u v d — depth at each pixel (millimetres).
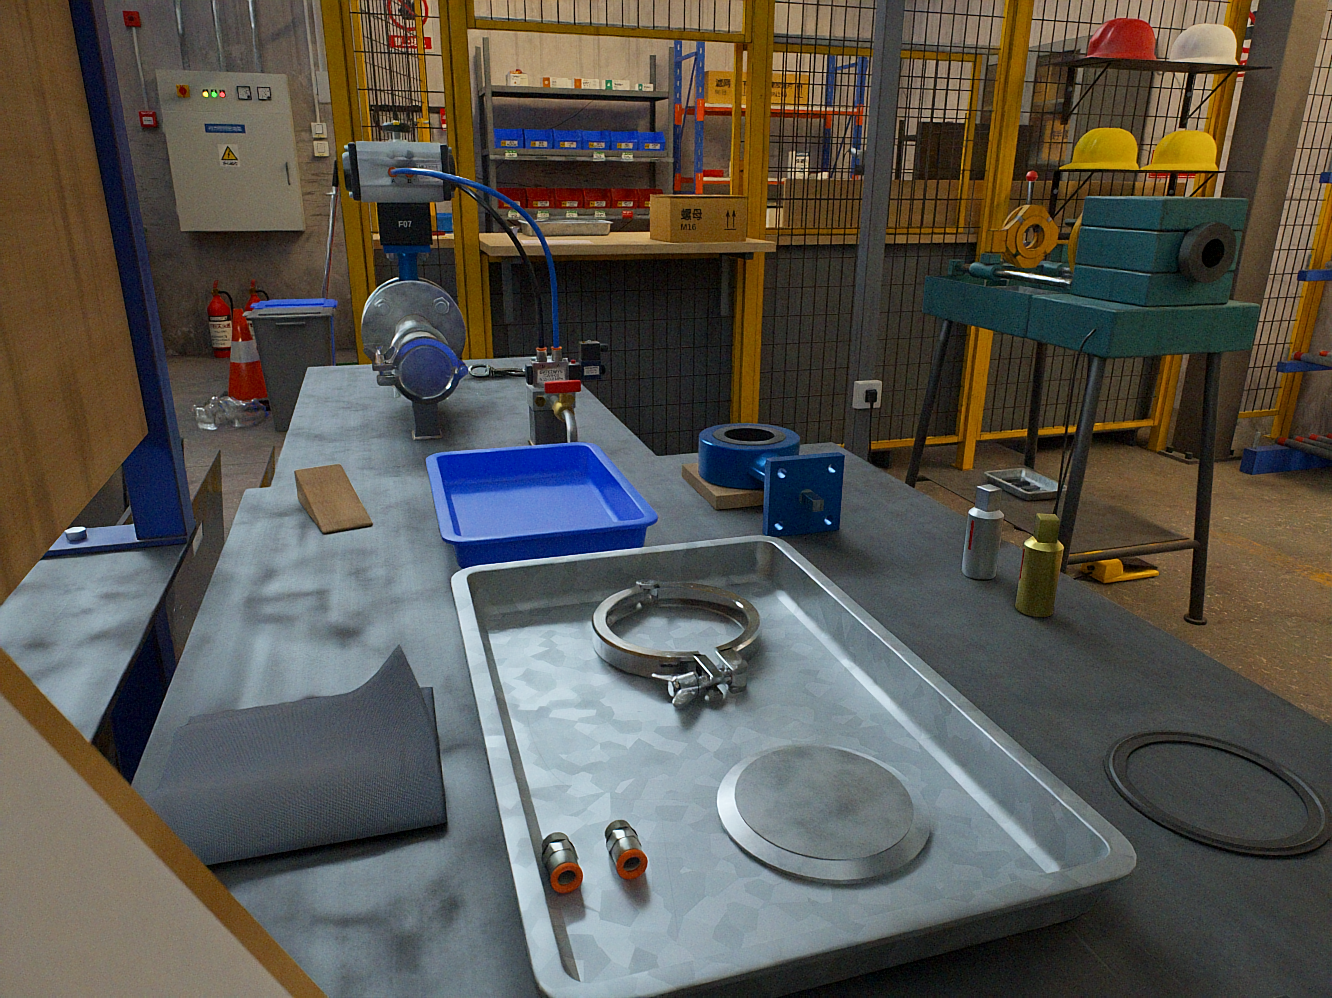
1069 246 2292
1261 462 3688
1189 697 576
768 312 3358
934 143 3521
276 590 714
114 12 5313
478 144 6111
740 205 2879
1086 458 2194
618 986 324
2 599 461
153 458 778
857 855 423
